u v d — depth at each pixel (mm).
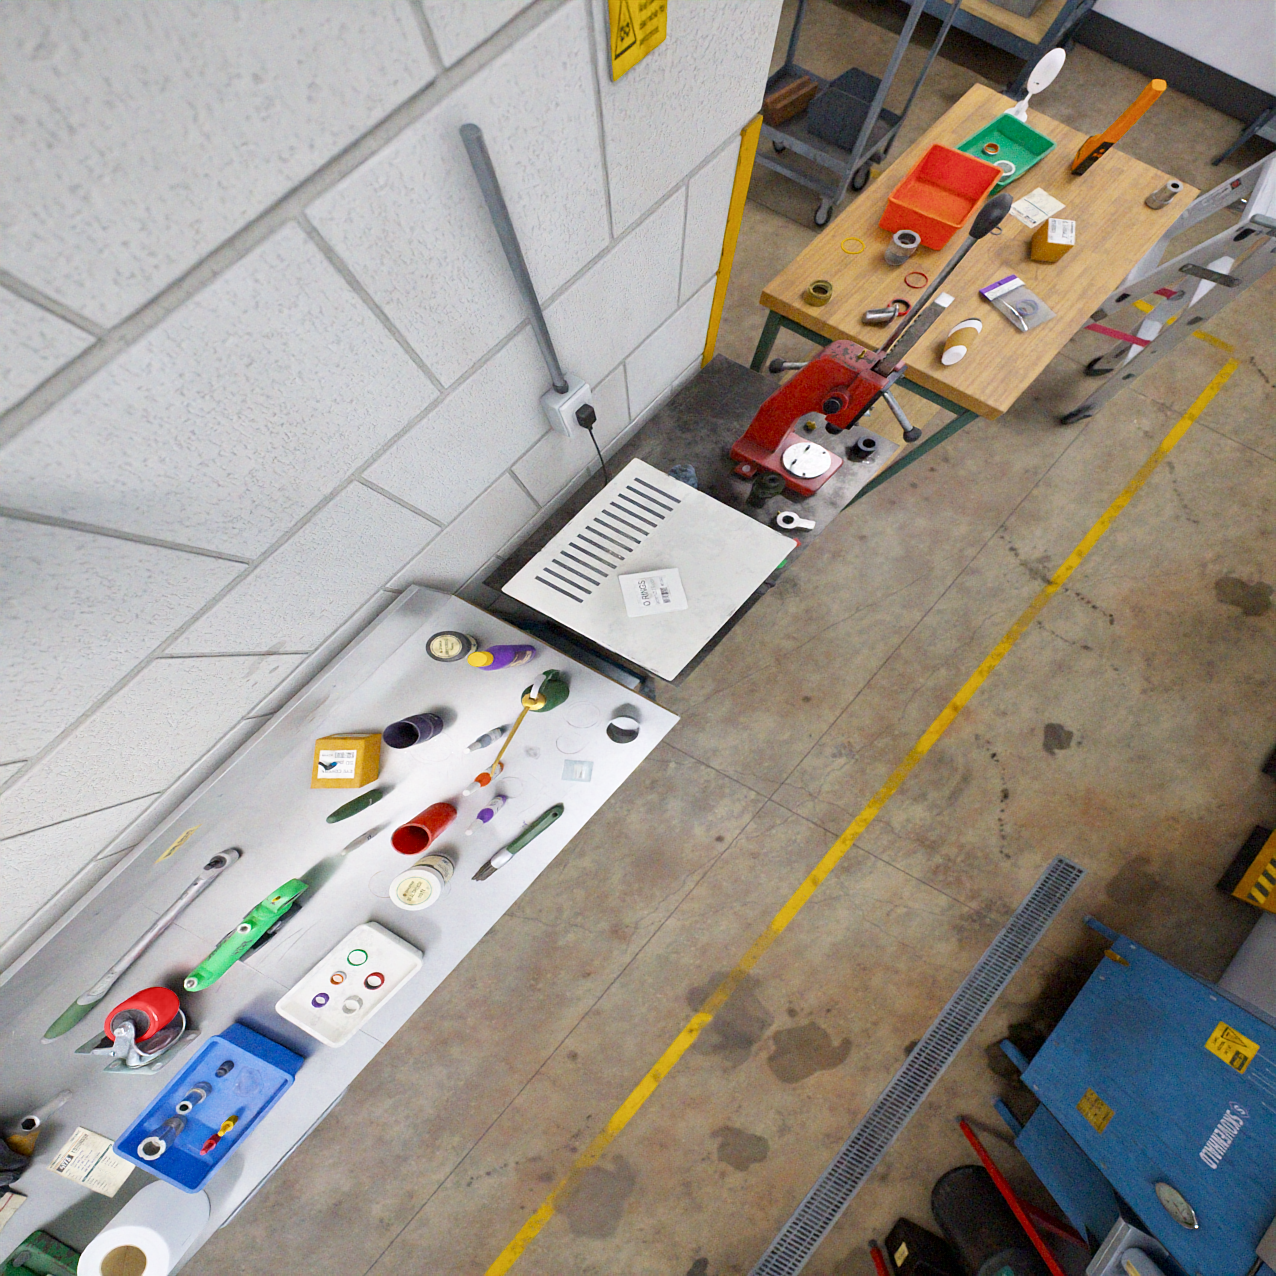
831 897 1543
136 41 187
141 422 282
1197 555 1758
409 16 243
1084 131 2003
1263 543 1775
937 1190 1426
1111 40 2015
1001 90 1993
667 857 1540
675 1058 1460
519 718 582
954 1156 1454
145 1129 633
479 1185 1395
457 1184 1393
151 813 597
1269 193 1078
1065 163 939
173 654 438
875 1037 1491
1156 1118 1127
